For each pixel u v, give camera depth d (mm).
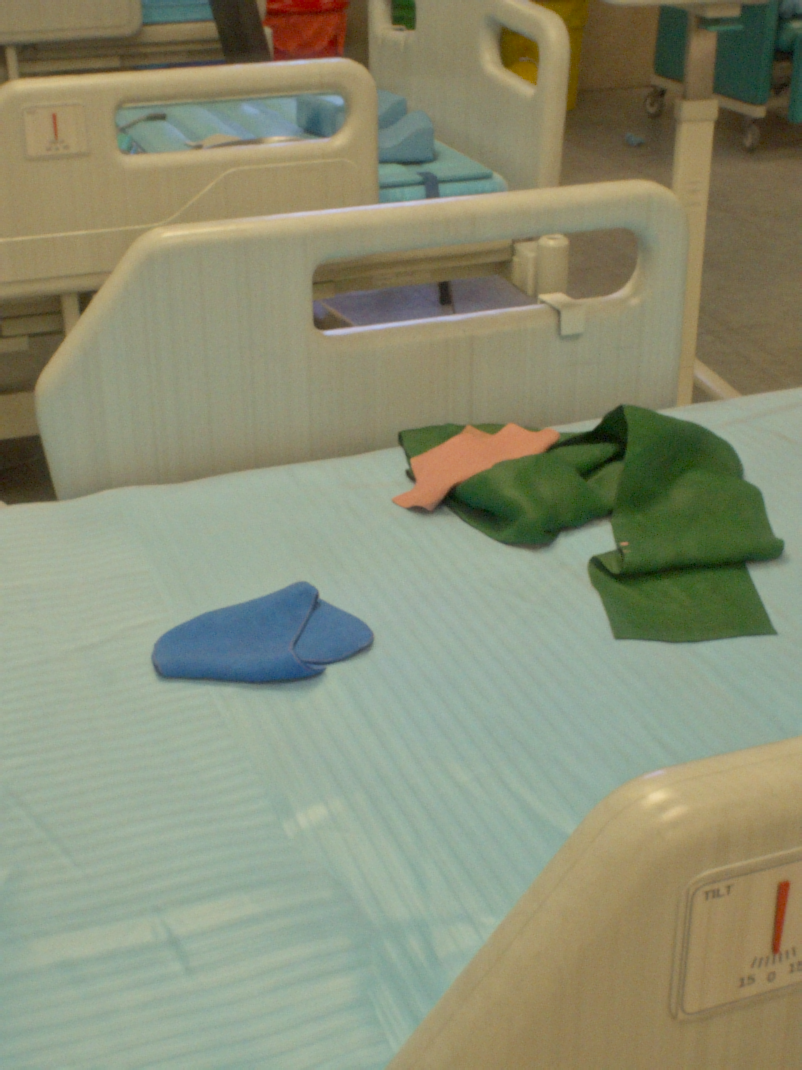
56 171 2367
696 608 1262
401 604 1274
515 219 1580
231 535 1394
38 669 1184
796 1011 719
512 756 1076
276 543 1376
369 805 1025
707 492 1434
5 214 2367
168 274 1476
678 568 1322
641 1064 695
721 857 659
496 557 1348
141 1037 839
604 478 1455
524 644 1215
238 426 1566
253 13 3597
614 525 1400
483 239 1581
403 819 1011
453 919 925
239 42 3707
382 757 1079
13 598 1285
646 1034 688
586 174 5334
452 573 1325
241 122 3094
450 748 1085
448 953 901
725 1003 696
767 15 5393
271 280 1514
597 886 649
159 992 870
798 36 5387
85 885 954
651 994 679
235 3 3580
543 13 2640
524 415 1679
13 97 2302
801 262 4364
